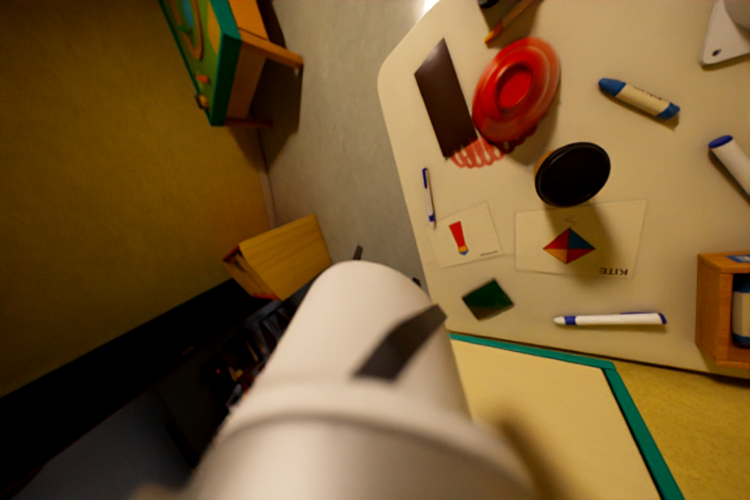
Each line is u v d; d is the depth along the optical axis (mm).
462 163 359
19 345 1070
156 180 1330
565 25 237
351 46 954
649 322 262
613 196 256
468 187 365
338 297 56
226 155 1652
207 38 969
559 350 367
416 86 366
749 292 207
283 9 1152
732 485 193
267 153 1855
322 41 1051
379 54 880
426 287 1146
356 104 1044
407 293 66
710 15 183
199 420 7020
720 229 215
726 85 189
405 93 383
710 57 187
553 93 252
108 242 1219
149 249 1391
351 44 950
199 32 979
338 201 1408
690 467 210
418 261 1121
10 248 959
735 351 226
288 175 1739
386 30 828
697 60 193
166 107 1315
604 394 195
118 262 1282
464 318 465
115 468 3259
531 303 361
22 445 1294
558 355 243
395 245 1194
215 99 1130
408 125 400
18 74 903
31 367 1139
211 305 2001
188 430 6770
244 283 1922
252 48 956
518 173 312
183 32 1035
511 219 338
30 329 1081
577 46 236
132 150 1217
